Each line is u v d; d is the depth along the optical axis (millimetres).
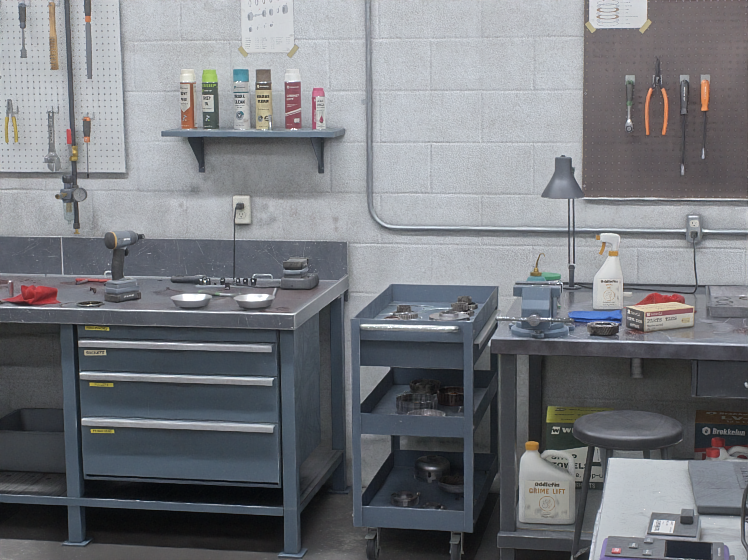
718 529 3042
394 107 6113
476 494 5801
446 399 5771
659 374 6076
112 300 5719
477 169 6088
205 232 6347
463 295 6022
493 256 6130
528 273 6113
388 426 5373
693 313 5157
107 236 5690
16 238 6486
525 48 5978
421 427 5350
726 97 5842
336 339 6219
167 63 6265
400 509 5412
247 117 6129
